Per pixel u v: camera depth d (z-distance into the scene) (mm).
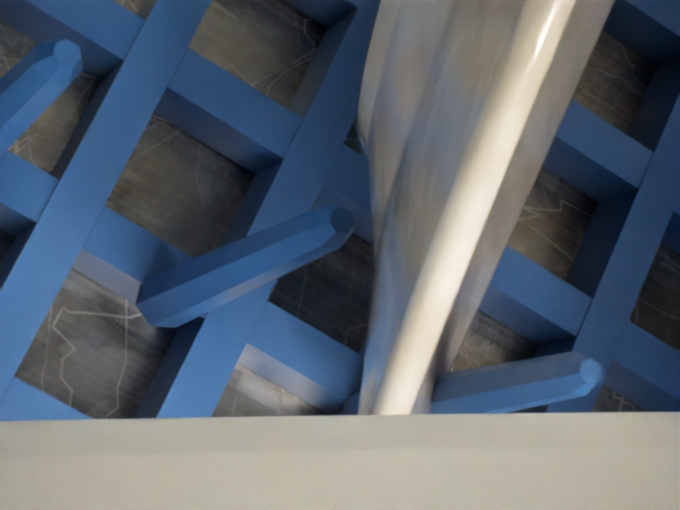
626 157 380
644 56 403
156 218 353
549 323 368
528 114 170
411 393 197
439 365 317
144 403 344
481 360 377
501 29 171
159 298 323
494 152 172
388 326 201
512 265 365
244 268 289
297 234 268
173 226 354
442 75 196
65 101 350
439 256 180
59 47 249
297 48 371
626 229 377
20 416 321
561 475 61
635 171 380
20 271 324
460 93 183
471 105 177
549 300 367
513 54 166
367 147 250
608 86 400
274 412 357
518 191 354
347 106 355
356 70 357
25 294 324
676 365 377
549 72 353
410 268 192
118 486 60
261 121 348
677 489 60
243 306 340
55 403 324
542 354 378
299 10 372
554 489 60
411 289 188
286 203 347
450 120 186
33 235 326
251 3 368
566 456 62
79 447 64
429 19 207
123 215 351
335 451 63
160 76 341
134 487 60
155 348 349
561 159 382
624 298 374
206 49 363
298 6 370
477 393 299
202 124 351
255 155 354
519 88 167
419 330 188
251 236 287
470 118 176
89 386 343
